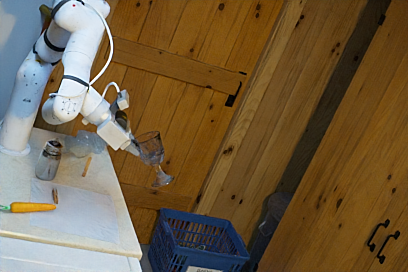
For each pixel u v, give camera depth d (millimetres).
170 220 3643
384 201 2479
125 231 1955
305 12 3234
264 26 3240
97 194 2084
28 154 2142
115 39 3032
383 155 2541
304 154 3653
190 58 3203
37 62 2018
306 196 2949
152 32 3087
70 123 3138
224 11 3141
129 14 3013
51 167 2007
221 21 3161
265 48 3285
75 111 1716
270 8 3203
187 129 3395
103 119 1813
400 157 2452
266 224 3503
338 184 2758
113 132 1791
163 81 3225
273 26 3259
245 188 3648
